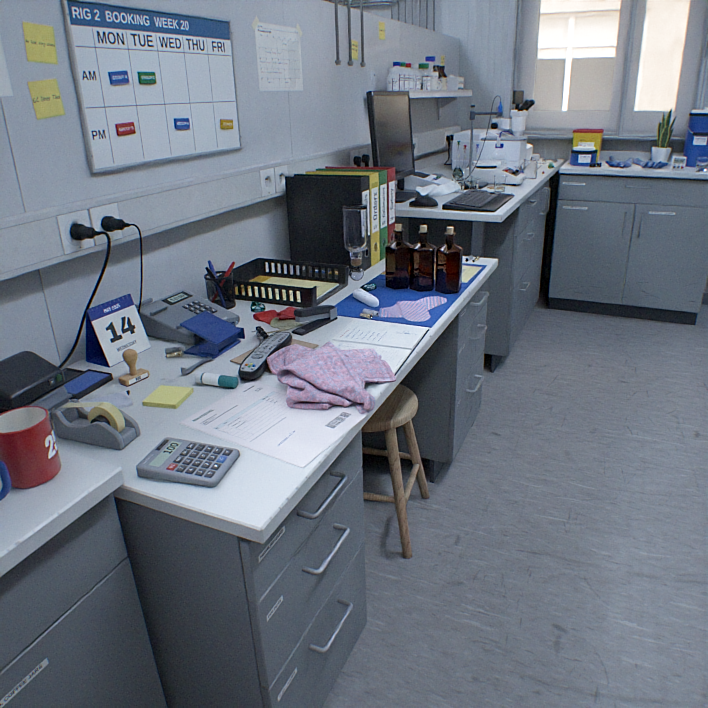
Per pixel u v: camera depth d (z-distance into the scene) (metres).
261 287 1.894
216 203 1.745
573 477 2.166
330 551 1.173
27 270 1.208
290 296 1.800
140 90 1.469
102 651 0.944
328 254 2.086
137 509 0.958
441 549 1.843
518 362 3.103
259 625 0.945
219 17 1.709
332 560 1.189
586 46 3.526
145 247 1.578
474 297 2.041
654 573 1.715
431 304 1.713
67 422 1.072
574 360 3.107
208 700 1.102
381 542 1.881
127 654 1.001
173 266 1.690
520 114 3.638
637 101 3.514
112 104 1.396
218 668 1.042
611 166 3.412
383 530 1.933
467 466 2.252
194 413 1.165
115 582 0.953
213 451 1.011
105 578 0.933
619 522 1.929
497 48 3.806
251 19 1.847
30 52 1.190
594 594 1.652
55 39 1.239
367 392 1.151
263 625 0.955
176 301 1.614
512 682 1.408
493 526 1.934
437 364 1.971
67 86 1.286
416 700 1.374
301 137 2.230
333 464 1.127
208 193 1.705
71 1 1.249
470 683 1.410
